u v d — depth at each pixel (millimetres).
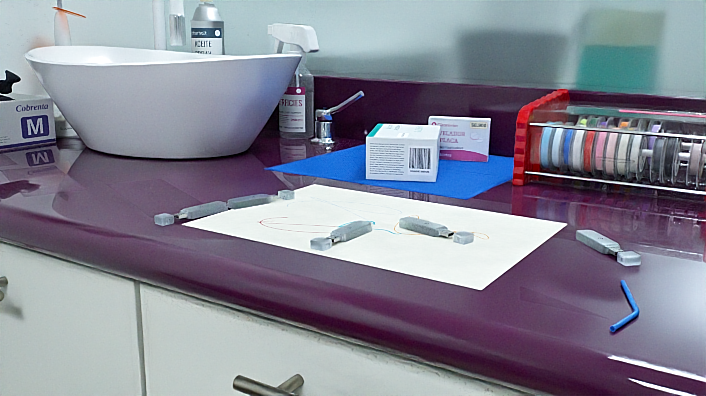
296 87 1130
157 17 1267
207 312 598
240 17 1279
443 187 820
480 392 469
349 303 491
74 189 788
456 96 1053
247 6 1265
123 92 894
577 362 409
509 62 1027
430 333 456
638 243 616
